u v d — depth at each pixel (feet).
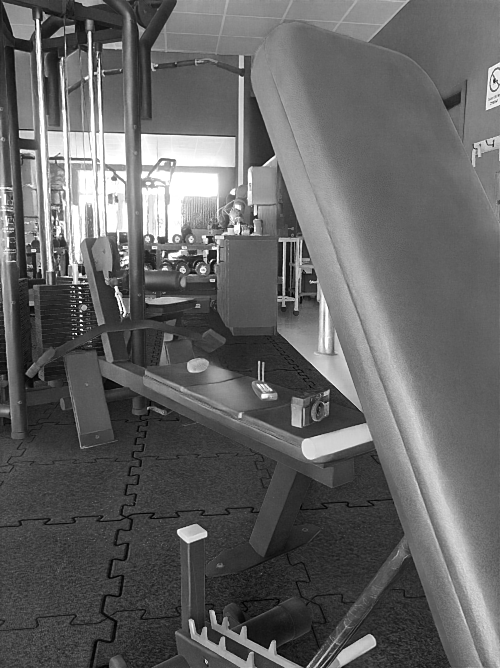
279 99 1.910
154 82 22.569
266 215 18.674
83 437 6.738
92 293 7.978
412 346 1.669
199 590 3.728
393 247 1.786
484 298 1.951
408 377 1.626
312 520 6.060
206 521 6.018
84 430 6.748
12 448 8.020
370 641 3.101
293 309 23.701
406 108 2.164
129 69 8.639
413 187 1.972
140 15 10.831
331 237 1.765
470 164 2.307
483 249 2.073
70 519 6.032
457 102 15.391
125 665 3.672
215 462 7.593
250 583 4.947
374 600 2.388
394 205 1.871
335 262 1.760
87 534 5.733
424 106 2.250
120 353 7.719
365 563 5.266
